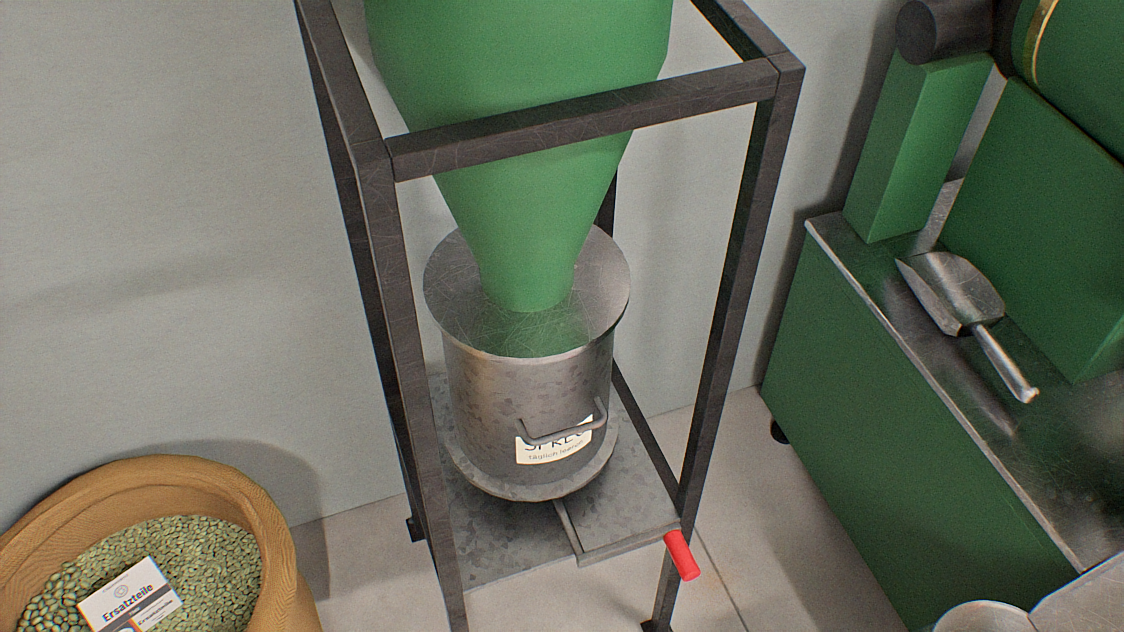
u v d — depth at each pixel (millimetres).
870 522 1542
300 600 1376
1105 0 1026
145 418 1380
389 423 1604
